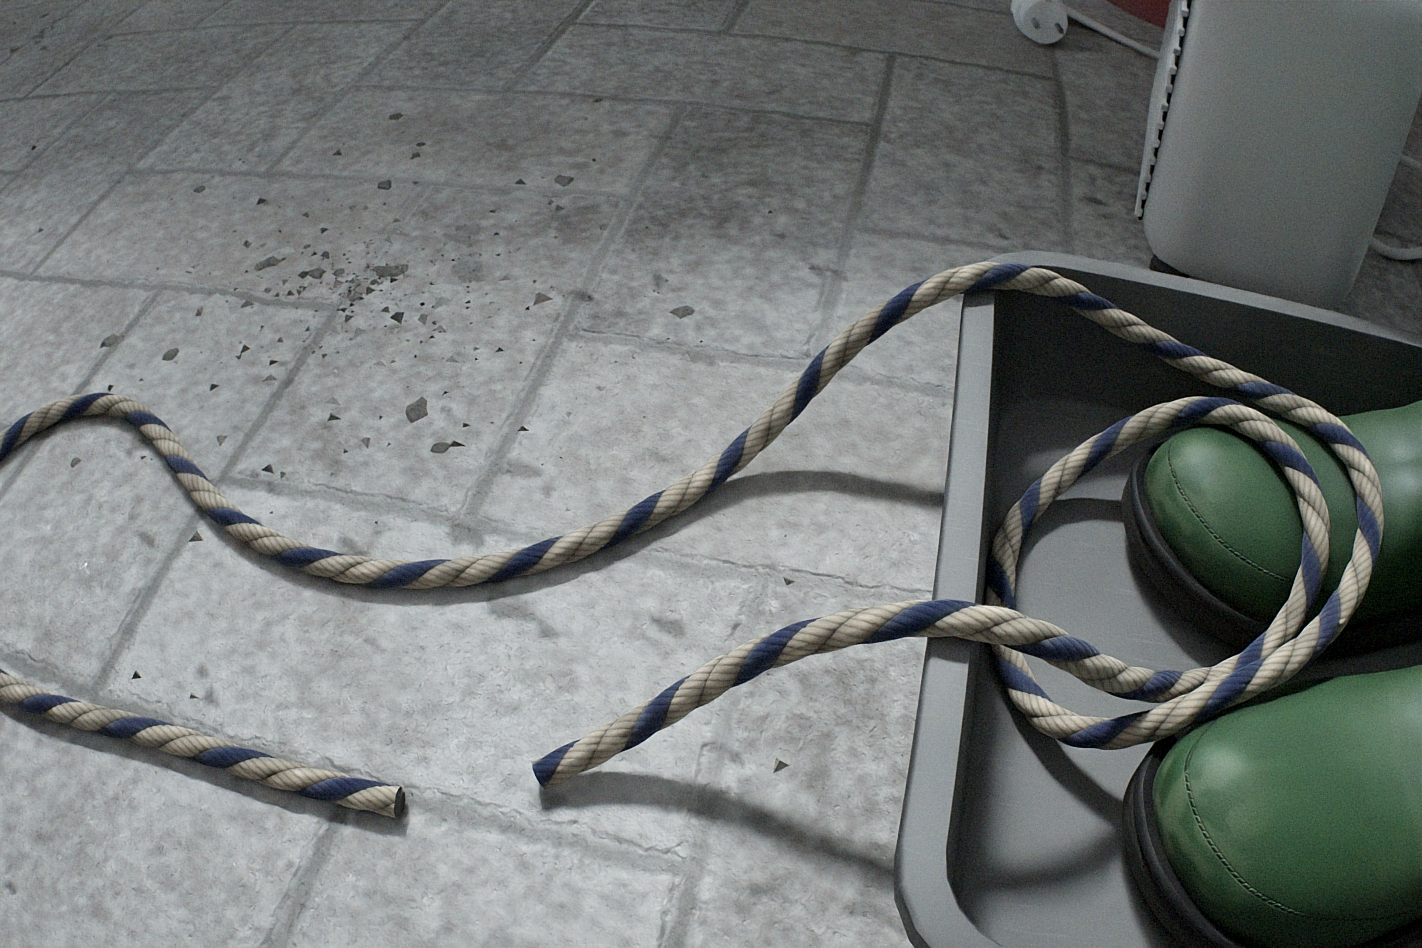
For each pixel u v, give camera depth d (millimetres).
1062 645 307
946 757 286
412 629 399
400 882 328
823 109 677
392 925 317
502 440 468
